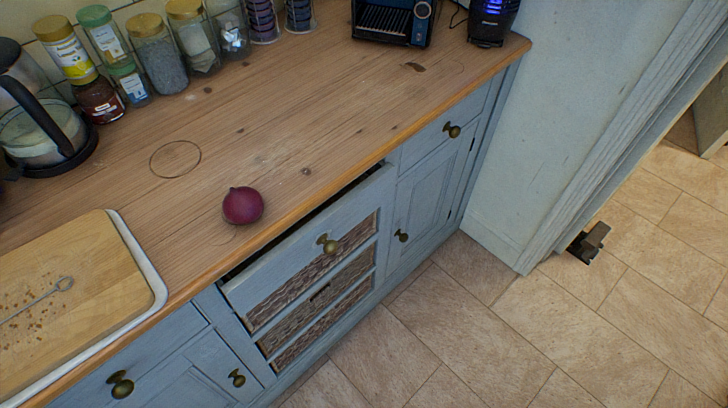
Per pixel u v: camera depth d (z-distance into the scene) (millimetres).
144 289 651
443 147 1170
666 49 879
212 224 757
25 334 609
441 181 1376
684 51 863
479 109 1194
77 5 846
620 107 1023
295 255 851
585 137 1161
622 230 1856
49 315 626
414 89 986
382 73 1023
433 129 1048
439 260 1767
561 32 1044
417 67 1036
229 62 1051
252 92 980
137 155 860
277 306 1043
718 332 1580
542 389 1460
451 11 1196
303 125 913
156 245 731
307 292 1106
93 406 728
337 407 1427
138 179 821
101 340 623
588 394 1450
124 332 634
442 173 1334
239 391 1194
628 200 1956
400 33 1041
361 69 1033
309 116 930
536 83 1178
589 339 1565
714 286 1693
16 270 671
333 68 1036
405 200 1214
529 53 1141
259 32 1087
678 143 2179
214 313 829
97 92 857
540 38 1093
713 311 1630
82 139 845
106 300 640
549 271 1735
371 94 975
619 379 1480
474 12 1028
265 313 1022
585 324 1599
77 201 789
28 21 805
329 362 1516
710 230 1855
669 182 2021
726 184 2013
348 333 1580
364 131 901
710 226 1868
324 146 874
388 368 1503
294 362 1391
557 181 1323
